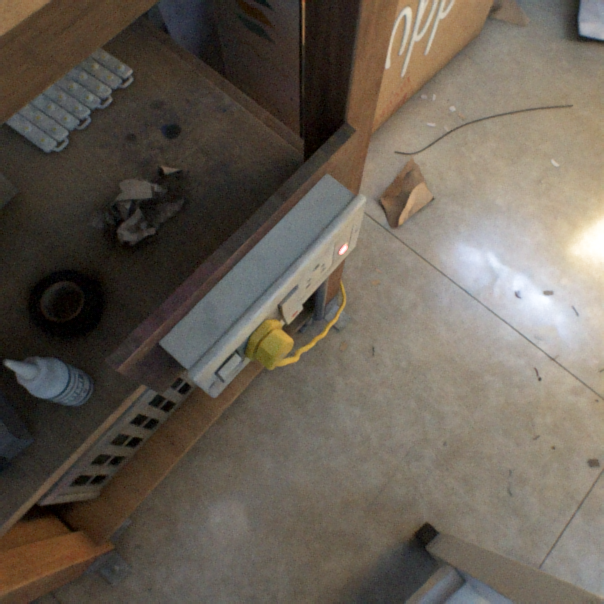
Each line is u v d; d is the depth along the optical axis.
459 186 0.978
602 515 0.804
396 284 0.915
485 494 0.810
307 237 0.374
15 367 0.343
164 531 0.785
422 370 0.869
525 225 0.955
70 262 0.476
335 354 0.874
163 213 0.487
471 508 0.804
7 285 0.468
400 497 0.807
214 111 0.530
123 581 0.764
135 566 0.770
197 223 0.491
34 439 0.428
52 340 0.453
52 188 0.499
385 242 0.940
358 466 0.819
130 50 0.551
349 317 0.892
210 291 0.360
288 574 0.771
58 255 0.478
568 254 0.939
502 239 0.946
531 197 0.974
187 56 0.570
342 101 0.372
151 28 0.581
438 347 0.881
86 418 0.434
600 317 0.903
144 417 0.777
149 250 0.481
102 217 0.472
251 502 0.800
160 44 0.555
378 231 0.947
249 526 0.790
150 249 0.482
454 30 0.964
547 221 0.959
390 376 0.864
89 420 0.433
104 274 0.473
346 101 0.369
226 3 0.666
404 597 0.764
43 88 0.178
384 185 0.976
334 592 0.764
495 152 1.003
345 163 0.412
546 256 0.937
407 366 0.870
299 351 0.566
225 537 0.784
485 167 0.992
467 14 0.959
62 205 0.494
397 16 0.751
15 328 0.456
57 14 0.165
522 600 0.413
